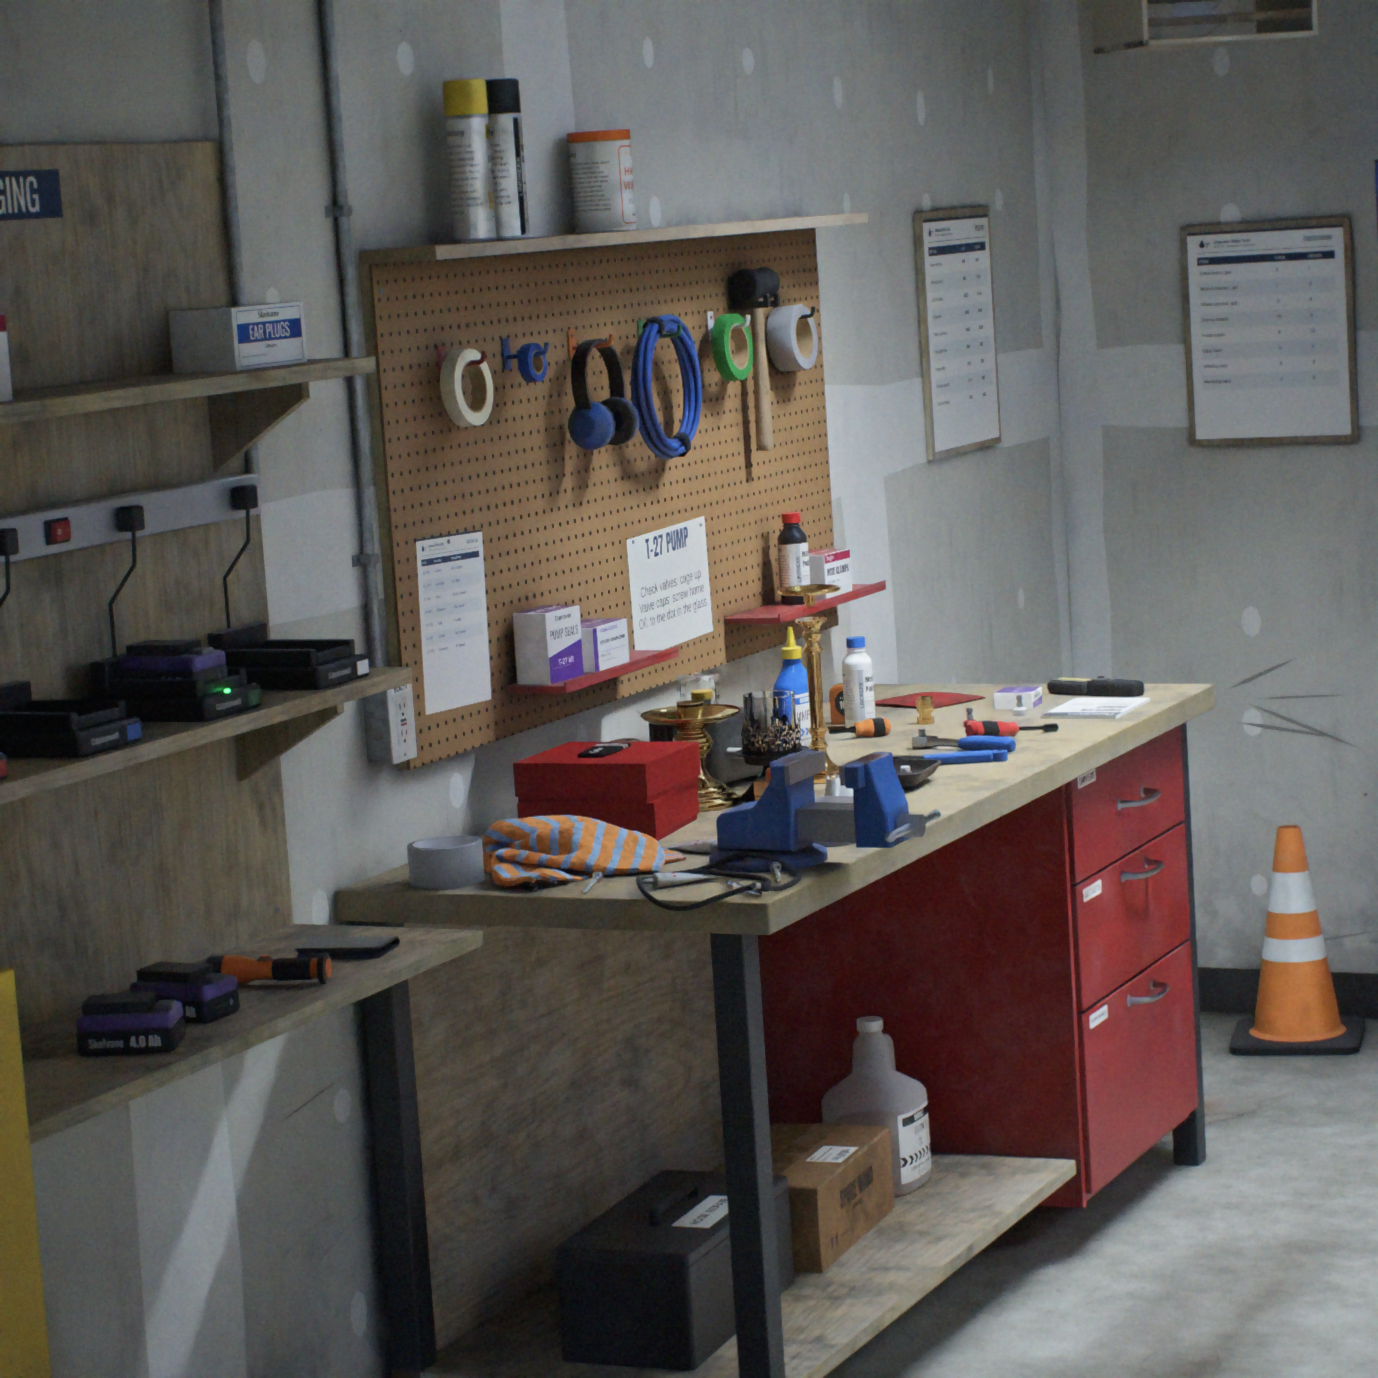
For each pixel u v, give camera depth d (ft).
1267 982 24.680
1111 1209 21.082
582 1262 16.912
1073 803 19.730
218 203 15.749
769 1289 16.184
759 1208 16.094
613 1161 19.006
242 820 15.928
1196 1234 20.476
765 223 20.067
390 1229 16.972
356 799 16.933
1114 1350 18.548
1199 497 25.330
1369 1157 21.824
